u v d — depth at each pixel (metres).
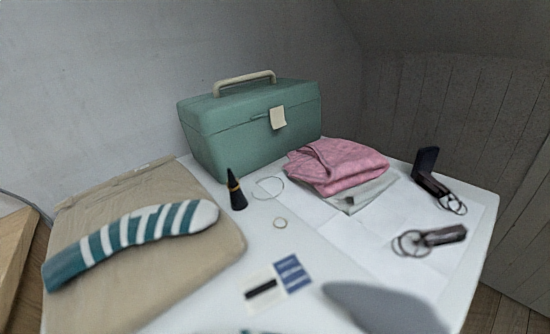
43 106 0.309
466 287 0.180
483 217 0.248
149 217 0.251
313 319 0.179
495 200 0.270
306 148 0.418
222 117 0.320
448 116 0.750
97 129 0.388
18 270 0.220
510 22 0.421
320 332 0.169
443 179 0.326
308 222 0.280
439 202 0.270
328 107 0.872
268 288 0.206
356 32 0.783
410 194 0.304
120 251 0.228
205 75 0.498
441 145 0.817
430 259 0.212
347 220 0.276
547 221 0.590
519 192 0.640
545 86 0.484
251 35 0.534
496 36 0.485
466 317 0.774
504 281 0.787
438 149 0.307
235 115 0.333
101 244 0.216
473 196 0.283
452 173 0.826
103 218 0.280
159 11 0.380
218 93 0.378
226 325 0.180
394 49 0.780
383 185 0.297
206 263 0.209
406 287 0.191
